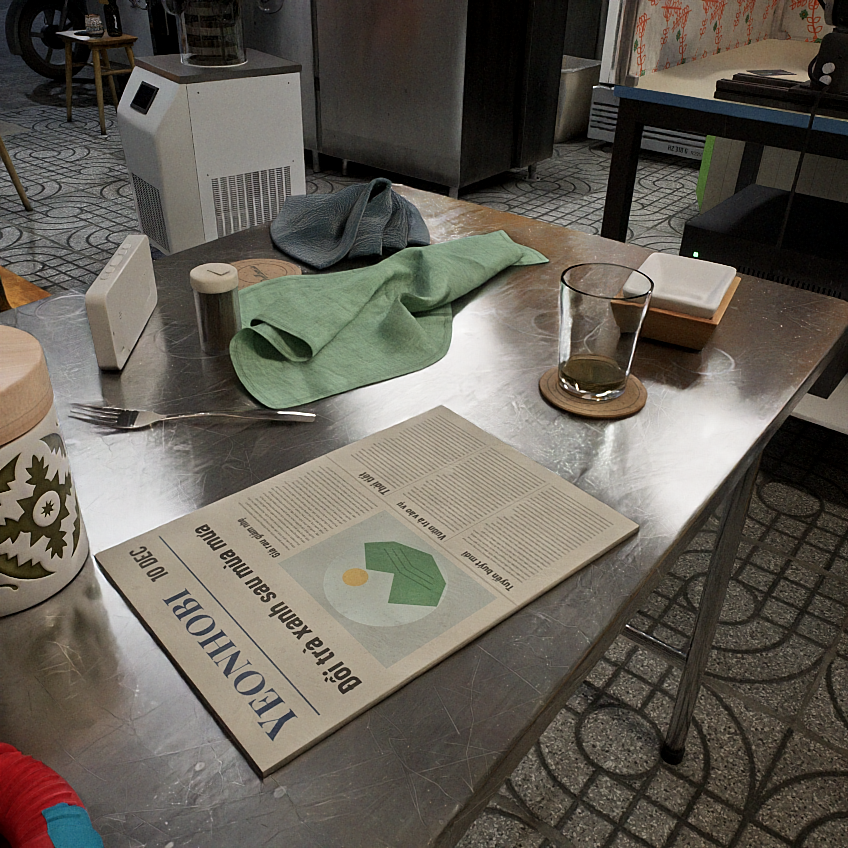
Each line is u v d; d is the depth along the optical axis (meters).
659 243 3.143
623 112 1.610
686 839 1.163
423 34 3.124
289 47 3.545
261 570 0.514
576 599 0.508
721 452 0.646
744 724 1.327
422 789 0.398
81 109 4.698
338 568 0.517
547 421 0.677
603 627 0.490
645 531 0.563
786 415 0.730
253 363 0.736
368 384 0.719
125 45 4.180
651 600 1.554
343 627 0.476
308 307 0.795
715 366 0.764
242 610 0.485
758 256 1.696
